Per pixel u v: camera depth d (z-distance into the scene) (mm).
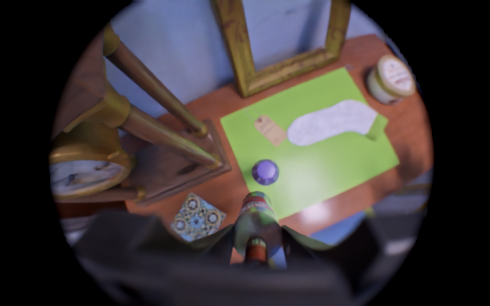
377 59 423
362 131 395
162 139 166
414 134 378
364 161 386
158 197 381
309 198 389
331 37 368
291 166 406
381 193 369
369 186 376
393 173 372
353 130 399
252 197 194
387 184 370
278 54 498
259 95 447
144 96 446
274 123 427
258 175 249
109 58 137
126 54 145
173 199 430
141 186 374
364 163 385
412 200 1035
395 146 381
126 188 327
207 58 414
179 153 216
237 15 270
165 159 379
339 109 409
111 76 340
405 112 390
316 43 504
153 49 329
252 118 438
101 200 265
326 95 424
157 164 380
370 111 399
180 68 410
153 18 267
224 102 456
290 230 113
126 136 480
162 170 376
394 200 1057
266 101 441
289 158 410
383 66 352
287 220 388
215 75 486
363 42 437
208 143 372
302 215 385
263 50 460
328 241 855
